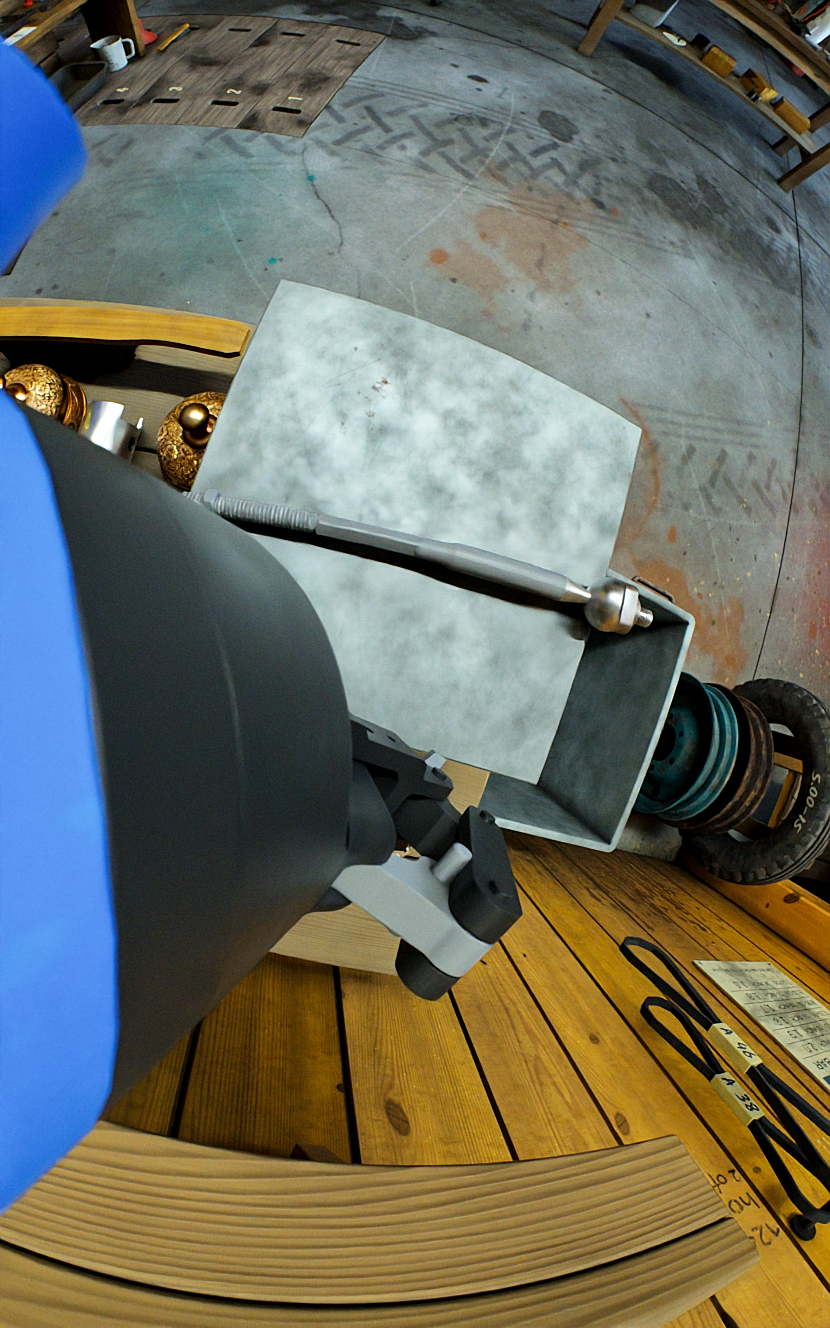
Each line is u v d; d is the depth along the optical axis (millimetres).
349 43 713
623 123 900
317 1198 105
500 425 264
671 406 1248
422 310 1101
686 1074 475
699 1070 439
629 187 1009
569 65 778
